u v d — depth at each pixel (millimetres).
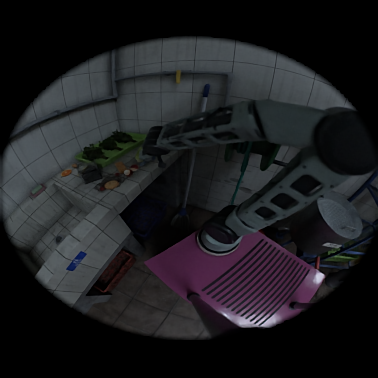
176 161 1063
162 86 703
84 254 454
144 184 733
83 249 447
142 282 927
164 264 561
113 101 855
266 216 336
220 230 453
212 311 144
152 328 587
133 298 800
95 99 679
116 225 624
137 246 982
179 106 792
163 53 498
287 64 367
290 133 170
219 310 391
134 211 1450
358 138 97
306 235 650
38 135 500
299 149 719
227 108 227
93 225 485
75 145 777
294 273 500
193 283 496
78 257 422
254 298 425
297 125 155
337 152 130
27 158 492
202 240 599
